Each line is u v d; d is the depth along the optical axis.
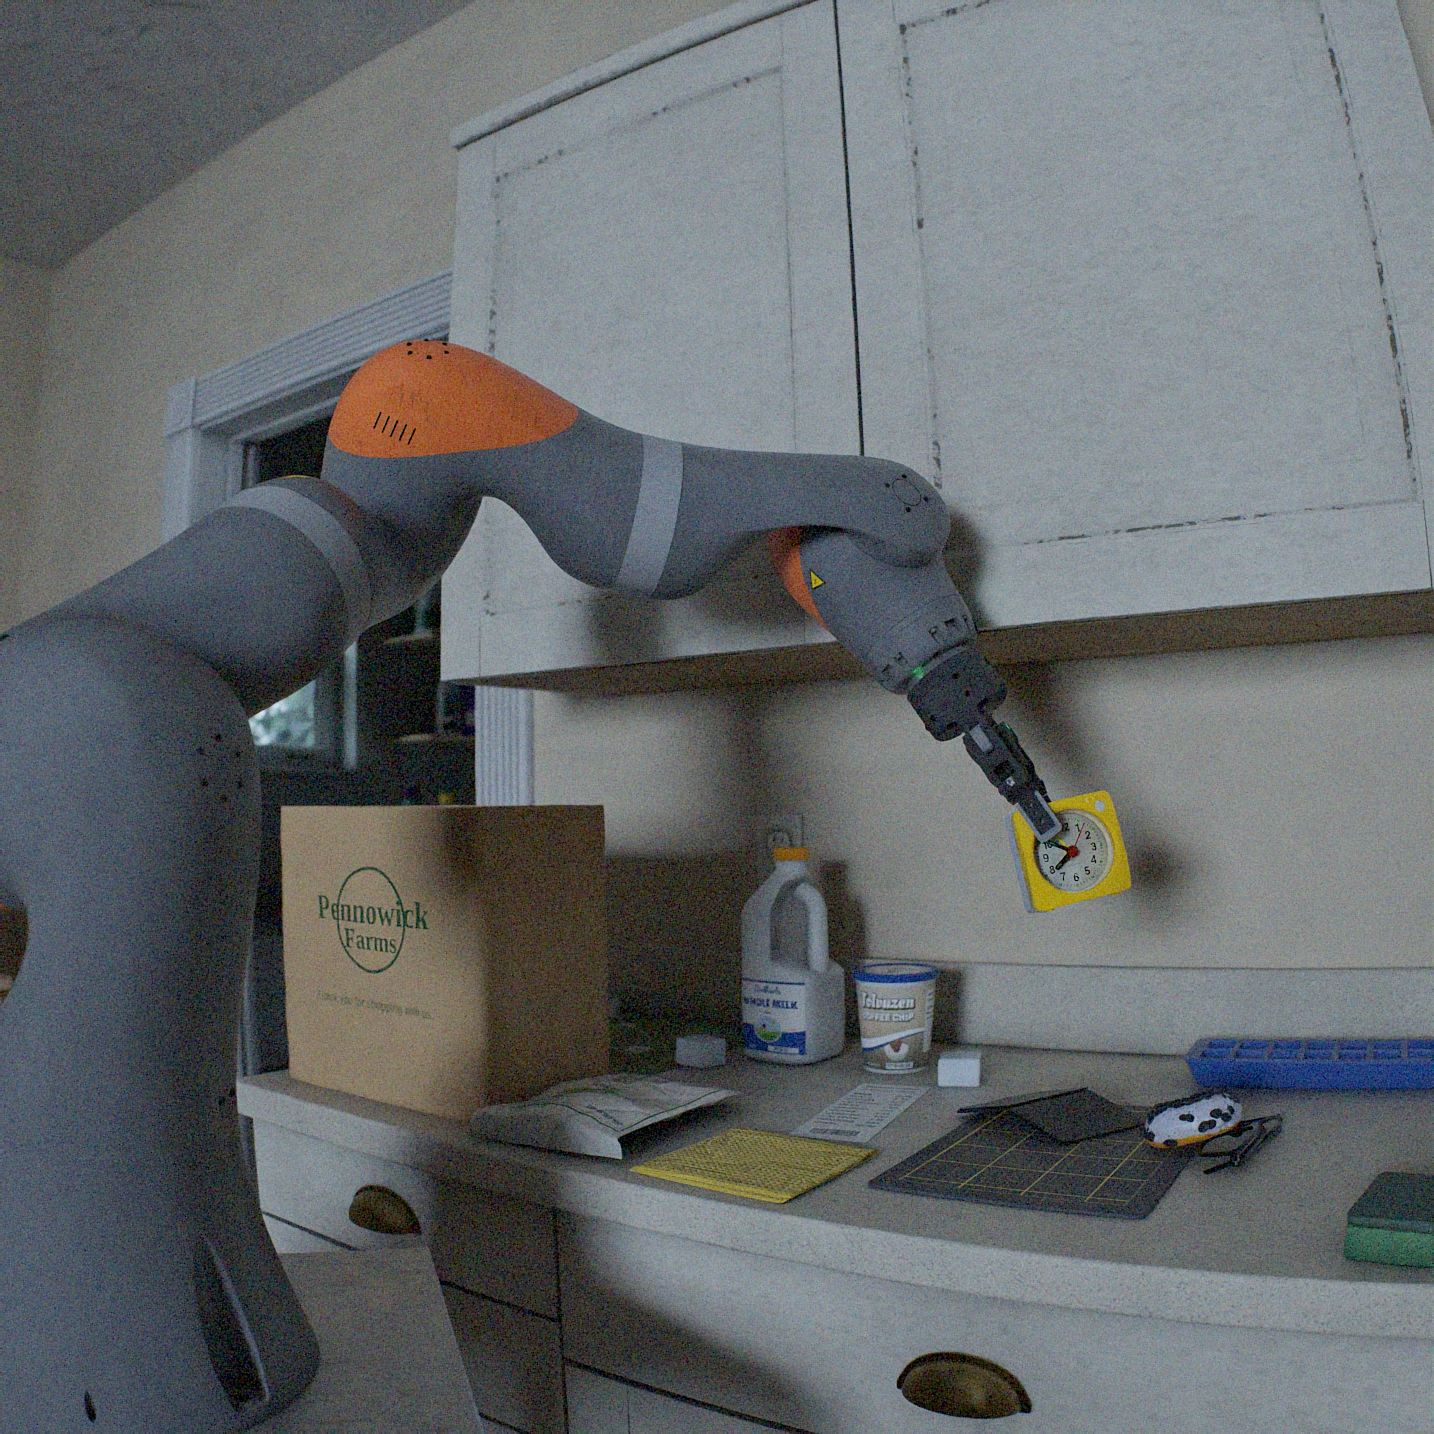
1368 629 1.127
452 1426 0.565
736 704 1.647
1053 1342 0.724
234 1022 0.624
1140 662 1.341
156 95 2.267
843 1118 1.091
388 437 0.885
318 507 0.779
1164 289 1.027
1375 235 0.917
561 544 0.964
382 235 2.162
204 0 1.961
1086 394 1.067
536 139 1.491
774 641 1.240
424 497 0.913
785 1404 0.834
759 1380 0.848
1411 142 0.893
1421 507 0.892
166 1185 0.560
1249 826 1.258
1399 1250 0.616
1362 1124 0.919
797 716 1.593
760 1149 0.980
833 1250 0.801
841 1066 1.316
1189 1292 0.659
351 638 0.807
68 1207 0.527
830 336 1.223
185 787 0.569
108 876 0.543
